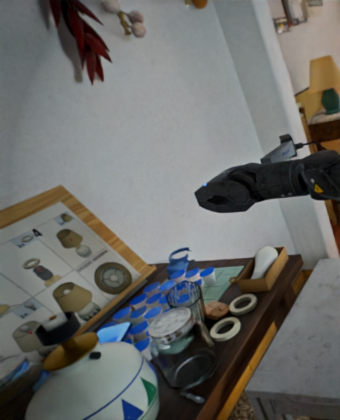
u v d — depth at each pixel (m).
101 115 1.321
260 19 1.936
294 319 0.832
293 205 2.319
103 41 1.271
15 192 1.069
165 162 1.554
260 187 0.707
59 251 1.038
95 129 1.295
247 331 0.841
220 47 1.970
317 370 0.694
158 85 1.565
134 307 0.990
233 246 1.888
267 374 0.713
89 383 0.610
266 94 2.076
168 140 1.581
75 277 1.029
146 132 1.484
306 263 2.471
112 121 1.356
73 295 1.003
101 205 1.284
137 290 1.117
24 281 0.955
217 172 1.837
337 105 2.809
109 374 0.623
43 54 1.180
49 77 1.184
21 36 1.140
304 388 0.666
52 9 1.170
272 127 2.146
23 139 1.101
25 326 0.912
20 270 0.963
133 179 1.408
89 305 1.014
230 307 0.918
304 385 0.671
